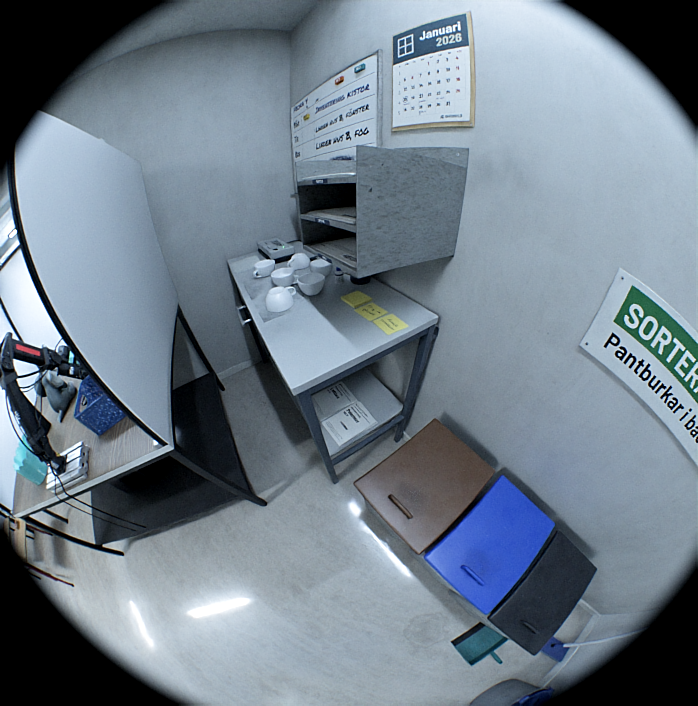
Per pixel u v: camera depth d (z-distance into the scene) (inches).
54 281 4.52
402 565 29.06
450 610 20.09
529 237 14.50
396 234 16.10
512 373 21.55
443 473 25.17
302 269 37.85
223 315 54.08
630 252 7.33
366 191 12.48
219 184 34.84
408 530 19.98
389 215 14.65
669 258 4.33
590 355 13.15
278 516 36.15
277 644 13.80
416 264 27.44
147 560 19.48
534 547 15.17
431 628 17.49
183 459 18.30
